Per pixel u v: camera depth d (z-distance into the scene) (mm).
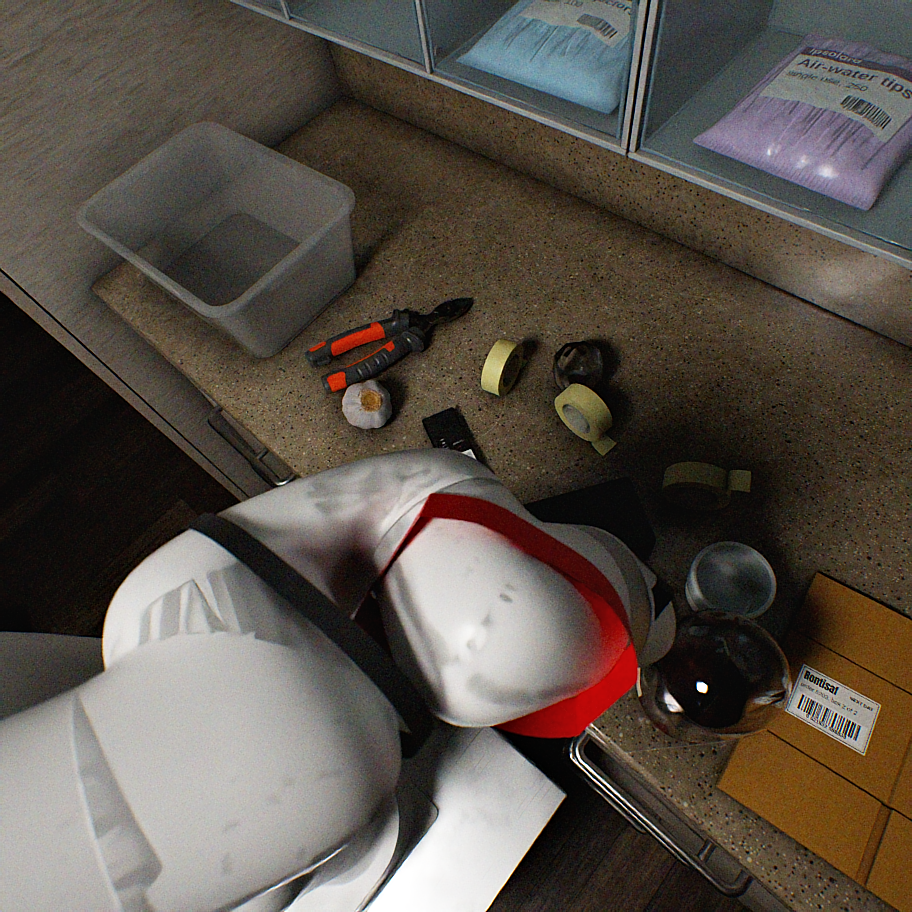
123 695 165
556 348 623
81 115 667
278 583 193
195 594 188
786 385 566
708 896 1104
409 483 238
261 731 162
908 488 504
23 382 1981
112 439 1812
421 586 210
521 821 578
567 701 256
